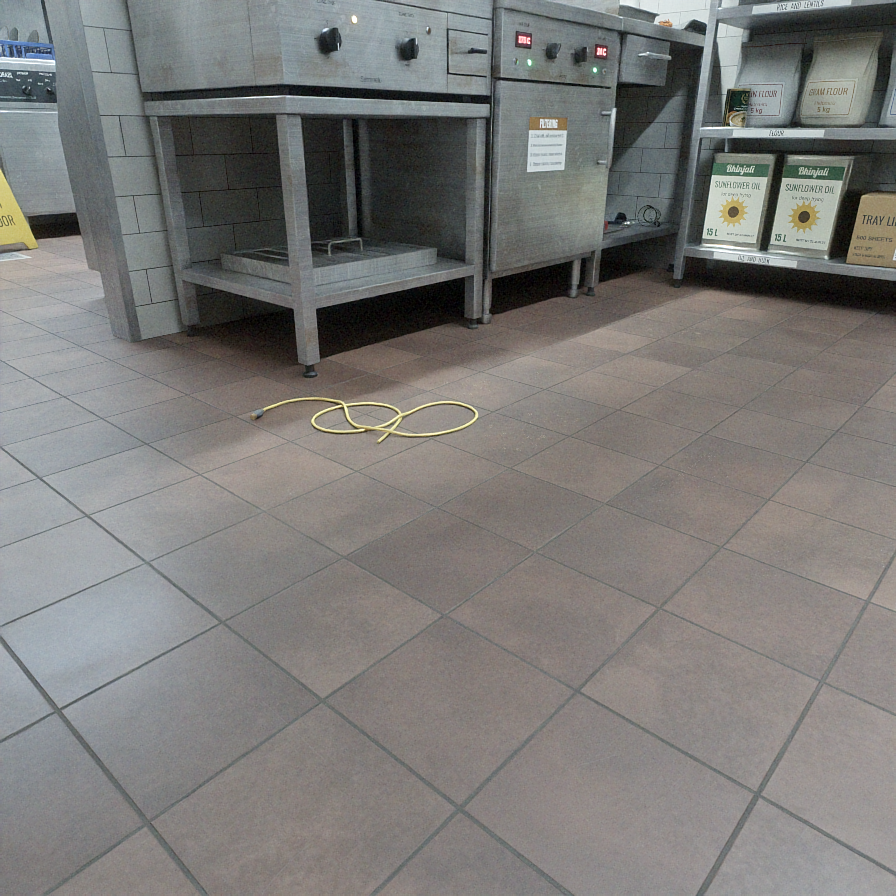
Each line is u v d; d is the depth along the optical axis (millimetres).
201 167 2050
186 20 1618
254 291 1790
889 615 905
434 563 1009
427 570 993
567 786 667
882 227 2277
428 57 1729
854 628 881
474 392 1665
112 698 768
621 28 2235
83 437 1414
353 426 1472
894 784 671
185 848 608
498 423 1490
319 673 804
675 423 1494
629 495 1199
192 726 732
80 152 1881
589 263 2584
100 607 913
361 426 1446
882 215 2266
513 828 627
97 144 1825
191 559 1016
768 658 830
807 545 1057
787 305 2507
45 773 678
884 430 1464
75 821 631
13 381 1723
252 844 612
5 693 774
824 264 2399
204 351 1961
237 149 2118
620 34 2285
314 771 682
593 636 865
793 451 1366
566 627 880
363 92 1775
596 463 1313
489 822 632
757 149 2751
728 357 1930
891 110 2251
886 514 1143
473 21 1806
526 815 639
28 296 2590
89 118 1794
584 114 2231
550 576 981
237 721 739
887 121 2268
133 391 1661
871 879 585
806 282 2773
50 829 624
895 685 791
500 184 2023
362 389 1681
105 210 1889
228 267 2002
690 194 2625
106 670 807
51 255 3421
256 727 731
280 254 2009
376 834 621
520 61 1940
